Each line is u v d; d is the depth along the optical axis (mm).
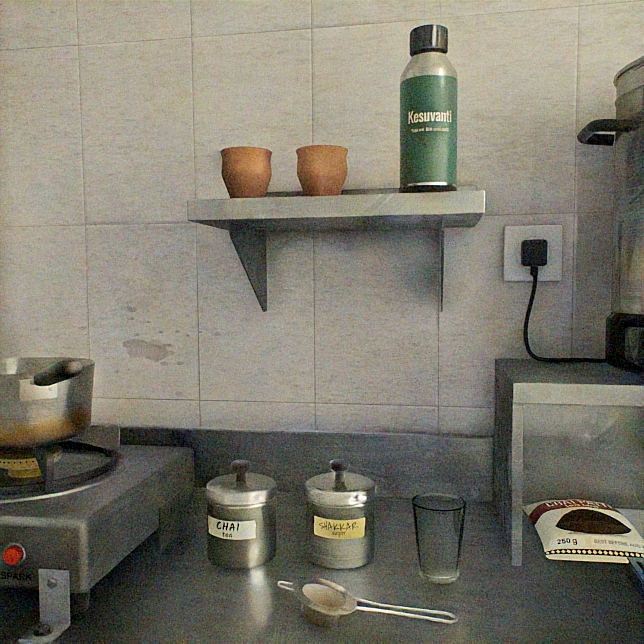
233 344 1095
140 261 1115
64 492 735
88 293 1135
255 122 1064
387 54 1021
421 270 1033
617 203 839
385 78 1024
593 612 675
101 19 1099
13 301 1161
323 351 1069
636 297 799
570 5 971
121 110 1103
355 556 772
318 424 1079
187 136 1086
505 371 862
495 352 1021
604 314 990
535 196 996
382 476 1027
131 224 1113
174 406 1121
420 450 1014
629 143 807
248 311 1087
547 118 986
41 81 1125
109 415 1143
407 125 848
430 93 830
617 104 845
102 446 869
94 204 1123
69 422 783
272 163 1064
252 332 1088
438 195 809
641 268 791
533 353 976
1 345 1171
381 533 884
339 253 1054
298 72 1047
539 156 992
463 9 997
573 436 978
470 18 996
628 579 748
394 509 976
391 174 1032
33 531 658
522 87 990
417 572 766
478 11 994
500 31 990
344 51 1032
